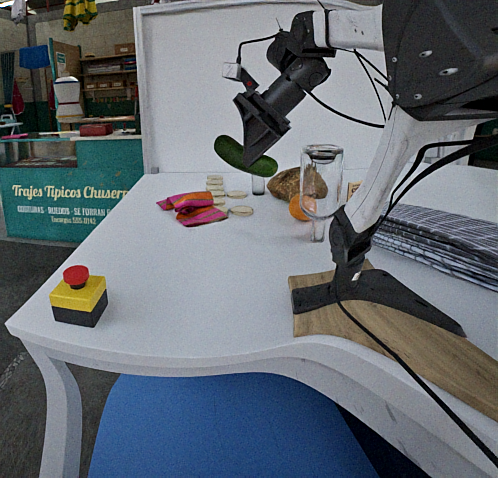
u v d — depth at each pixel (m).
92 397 0.969
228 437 0.691
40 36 5.809
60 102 3.920
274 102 0.534
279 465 0.681
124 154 2.363
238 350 0.374
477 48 0.226
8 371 1.088
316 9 1.144
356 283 0.391
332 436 0.729
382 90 1.110
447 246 0.458
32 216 2.662
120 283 0.585
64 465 0.491
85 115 5.757
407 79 0.253
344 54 1.144
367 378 0.327
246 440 0.692
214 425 0.702
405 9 0.252
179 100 1.322
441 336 0.358
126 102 5.562
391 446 0.640
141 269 0.630
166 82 1.324
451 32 0.232
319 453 0.707
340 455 0.715
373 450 0.691
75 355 0.437
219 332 0.430
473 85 0.231
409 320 0.363
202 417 0.712
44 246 2.544
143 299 0.533
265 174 0.542
